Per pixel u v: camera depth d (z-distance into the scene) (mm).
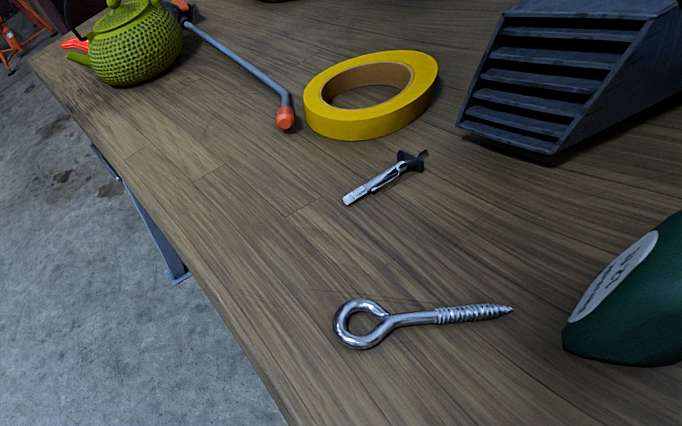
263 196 365
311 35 440
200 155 435
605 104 208
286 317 301
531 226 233
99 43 545
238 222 366
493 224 245
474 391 211
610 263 191
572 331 186
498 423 198
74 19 1119
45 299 1848
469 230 251
